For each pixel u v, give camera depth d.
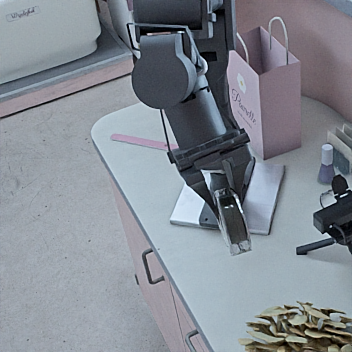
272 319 0.942
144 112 1.464
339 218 0.990
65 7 2.823
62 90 2.964
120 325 1.942
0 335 1.985
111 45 3.088
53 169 2.583
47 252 2.226
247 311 0.999
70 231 2.289
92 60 3.003
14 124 2.877
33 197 2.466
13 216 2.398
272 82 1.165
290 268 1.052
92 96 2.966
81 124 2.802
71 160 2.612
